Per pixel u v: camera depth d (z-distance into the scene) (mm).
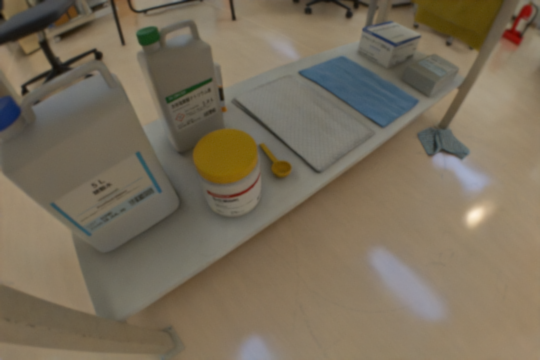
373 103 674
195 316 584
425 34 1681
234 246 446
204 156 392
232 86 716
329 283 639
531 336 510
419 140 955
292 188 511
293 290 629
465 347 520
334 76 747
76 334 231
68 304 570
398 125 631
